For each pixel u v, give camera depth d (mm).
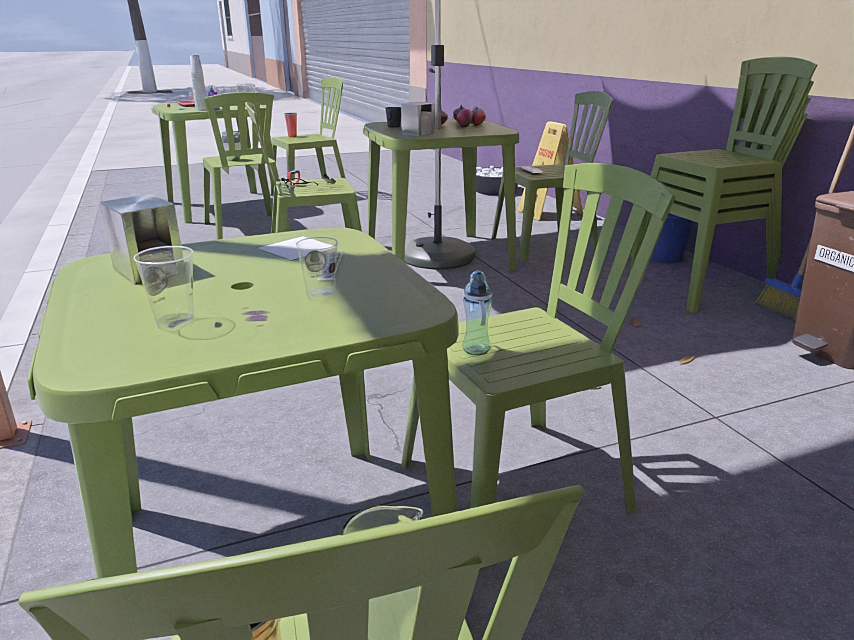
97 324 1120
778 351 2592
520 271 3475
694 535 1649
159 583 411
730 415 2162
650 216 3153
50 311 1174
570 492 506
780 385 2343
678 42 3595
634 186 1562
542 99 4941
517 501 479
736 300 3085
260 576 423
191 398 960
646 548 1608
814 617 1416
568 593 1481
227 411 2203
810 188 2991
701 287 2915
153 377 946
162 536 1656
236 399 2275
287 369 1006
